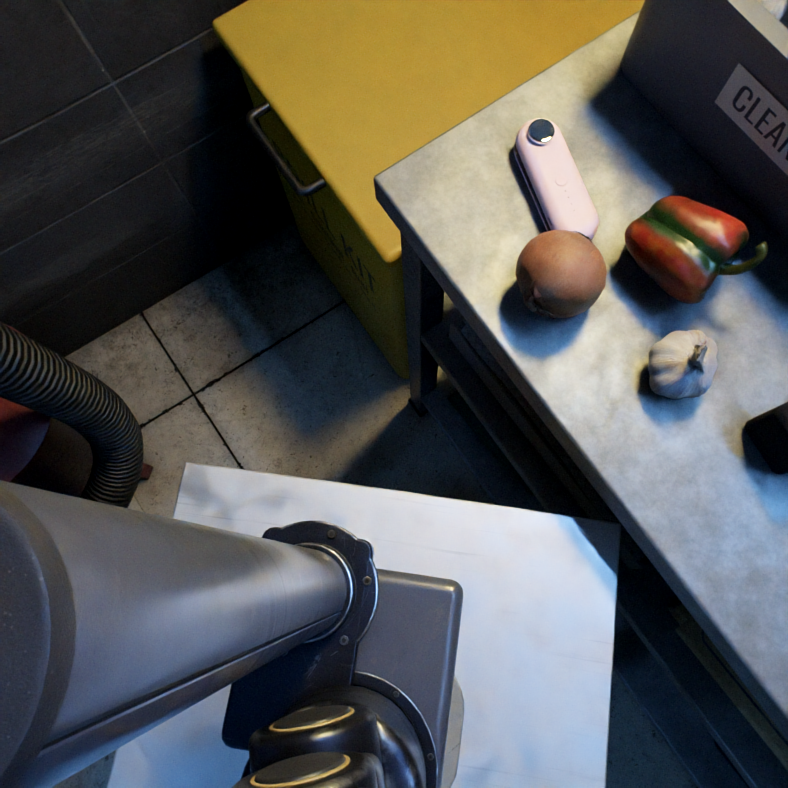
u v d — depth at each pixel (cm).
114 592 11.0
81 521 11.4
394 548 63.9
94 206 120.7
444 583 45.5
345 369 152.5
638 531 57.8
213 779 59.5
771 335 61.0
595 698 60.7
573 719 60.3
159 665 12.7
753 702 83.8
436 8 99.3
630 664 123.1
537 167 62.3
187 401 151.1
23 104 97.2
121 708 11.6
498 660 61.5
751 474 58.0
